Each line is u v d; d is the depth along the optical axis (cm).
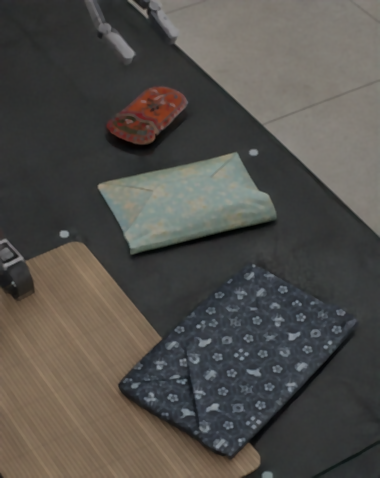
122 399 113.7
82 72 153.0
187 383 113.7
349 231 132.2
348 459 110.2
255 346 117.1
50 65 154.2
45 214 133.9
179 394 112.6
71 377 115.6
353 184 280.6
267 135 144.0
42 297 123.1
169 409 111.1
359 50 319.8
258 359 115.8
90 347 118.3
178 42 321.5
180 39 322.5
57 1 165.3
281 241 131.0
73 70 153.3
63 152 141.6
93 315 121.4
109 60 154.9
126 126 140.7
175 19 329.6
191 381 113.2
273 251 129.9
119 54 100.9
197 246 130.4
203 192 132.3
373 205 275.5
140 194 133.0
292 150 289.2
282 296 121.9
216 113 146.9
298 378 114.2
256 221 130.8
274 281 123.2
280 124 296.3
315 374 117.7
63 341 118.9
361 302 124.6
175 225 129.4
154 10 103.0
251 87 307.1
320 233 131.9
